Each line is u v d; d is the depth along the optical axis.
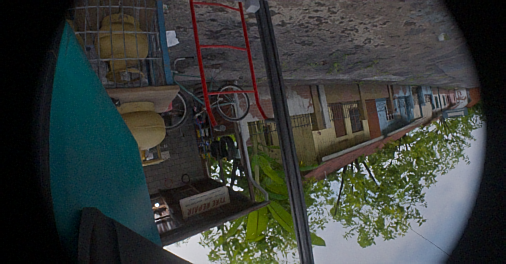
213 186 6.090
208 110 1.120
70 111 0.072
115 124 0.135
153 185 6.024
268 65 0.515
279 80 0.511
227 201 3.974
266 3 0.509
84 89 0.092
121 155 0.129
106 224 0.057
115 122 0.137
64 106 0.068
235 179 10.025
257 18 0.515
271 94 0.518
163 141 6.313
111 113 0.132
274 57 0.513
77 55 0.089
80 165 0.070
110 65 0.856
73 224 0.053
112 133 0.122
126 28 0.848
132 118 0.845
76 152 0.069
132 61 0.947
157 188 6.079
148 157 5.033
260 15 0.503
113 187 0.097
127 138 0.162
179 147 6.569
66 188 0.056
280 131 0.517
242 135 4.196
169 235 3.476
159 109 1.166
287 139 0.503
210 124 5.601
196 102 4.683
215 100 3.114
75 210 0.057
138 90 0.750
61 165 0.057
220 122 4.985
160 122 0.946
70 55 0.080
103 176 0.089
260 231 4.811
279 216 5.984
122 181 0.114
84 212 0.058
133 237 0.053
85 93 0.092
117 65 0.857
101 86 0.122
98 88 0.115
